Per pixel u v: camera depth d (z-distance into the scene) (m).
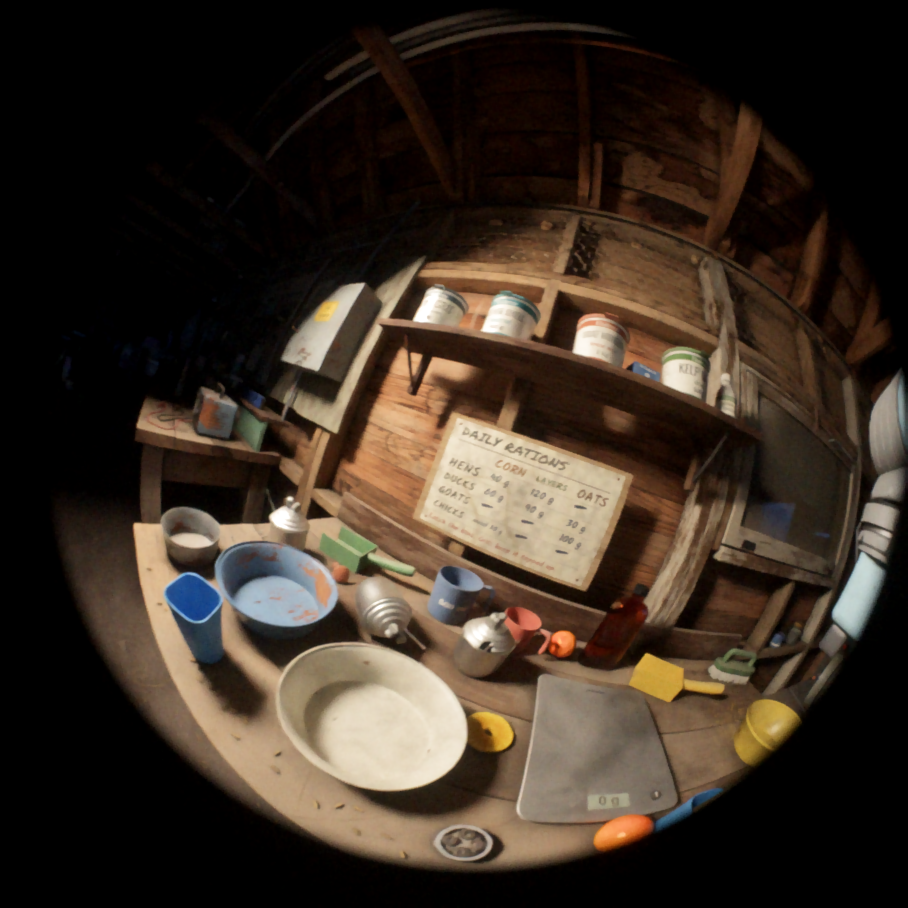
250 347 1.143
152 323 4.150
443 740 0.129
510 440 0.592
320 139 0.596
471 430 0.623
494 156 0.663
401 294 0.776
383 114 0.485
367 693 0.182
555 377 0.526
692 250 0.525
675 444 0.559
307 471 0.781
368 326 0.789
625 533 0.563
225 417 0.596
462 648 0.295
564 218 0.679
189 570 0.169
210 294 2.979
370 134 0.597
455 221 0.894
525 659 0.351
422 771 0.080
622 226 0.609
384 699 0.182
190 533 0.228
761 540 0.342
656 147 0.310
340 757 0.071
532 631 0.364
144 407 0.322
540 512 0.544
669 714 0.153
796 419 0.337
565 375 0.495
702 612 0.423
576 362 0.422
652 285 0.641
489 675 0.290
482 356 0.571
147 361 1.739
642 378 0.381
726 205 0.265
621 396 0.466
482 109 0.436
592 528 0.505
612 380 0.422
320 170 0.816
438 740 0.132
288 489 0.925
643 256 0.664
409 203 0.998
